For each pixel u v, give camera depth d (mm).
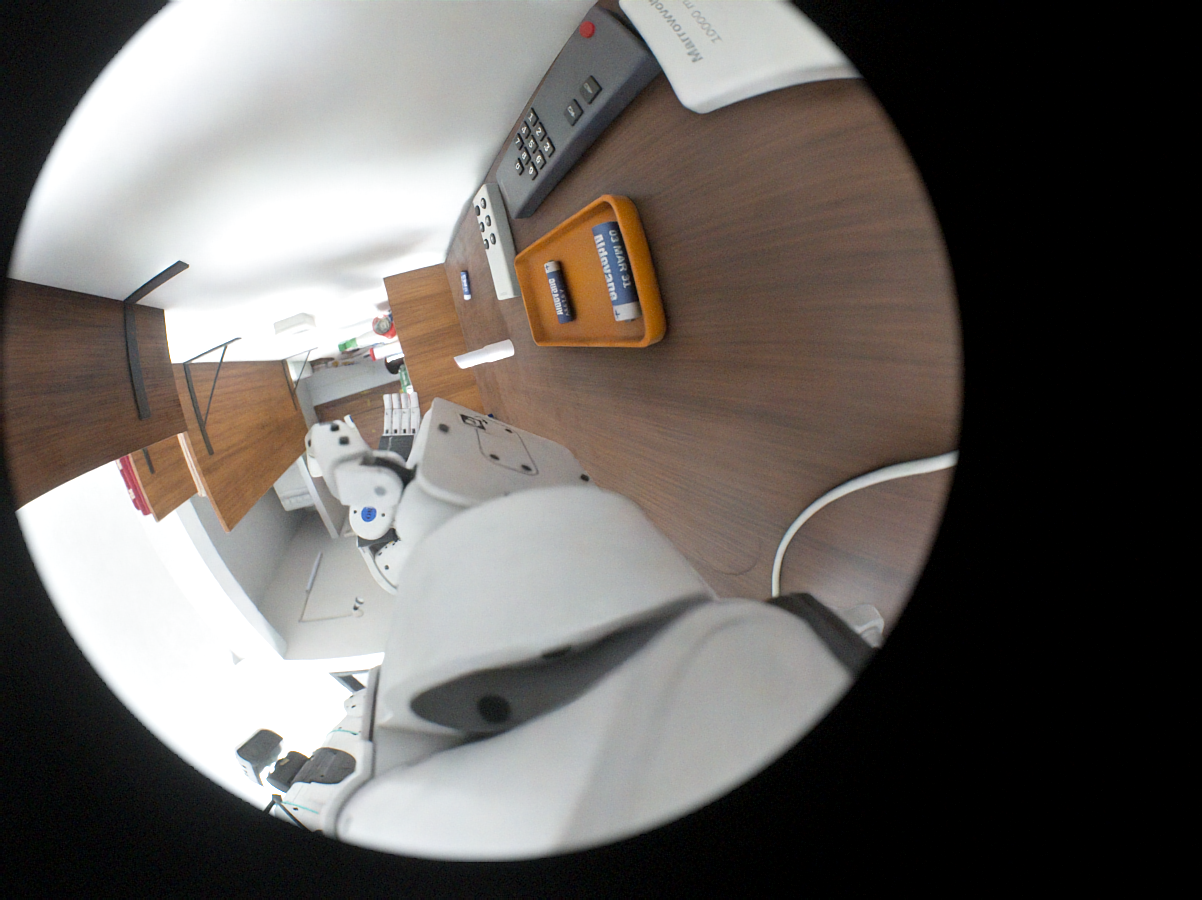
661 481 157
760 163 52
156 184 86
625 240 117
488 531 50
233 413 719
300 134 134
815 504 55
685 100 56
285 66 73
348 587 1806
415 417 584
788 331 67
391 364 3156
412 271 588
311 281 440
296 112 113
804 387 63
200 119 70
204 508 1463
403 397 593
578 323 199
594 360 199
